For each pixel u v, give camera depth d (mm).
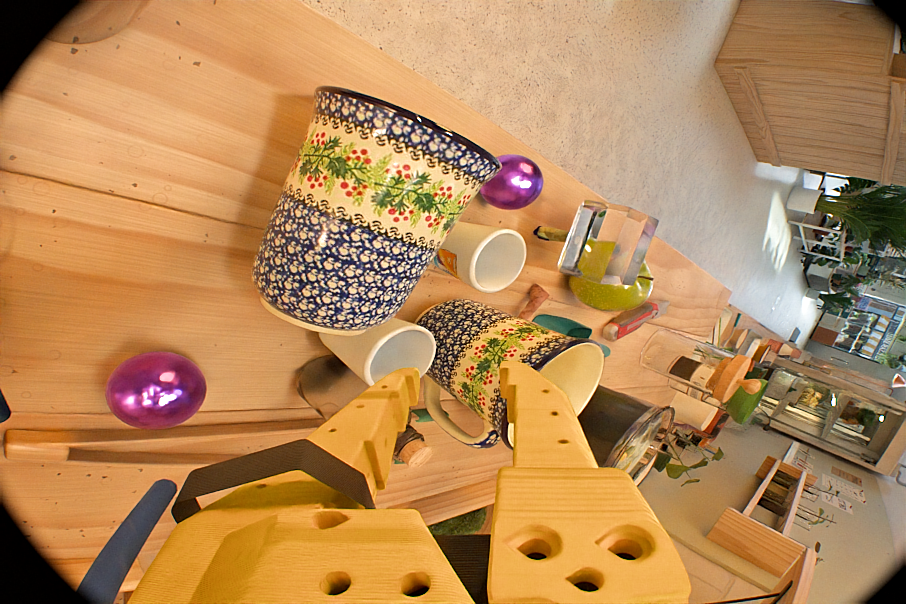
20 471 180
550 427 89
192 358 224
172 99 171
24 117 137
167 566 52
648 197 2439
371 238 181
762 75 2254
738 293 4792
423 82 247
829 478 1800
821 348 15749
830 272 7290
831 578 885
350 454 83
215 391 241
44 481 191
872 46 1830
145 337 204
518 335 267
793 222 5080
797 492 1196
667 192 2574
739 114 2812
